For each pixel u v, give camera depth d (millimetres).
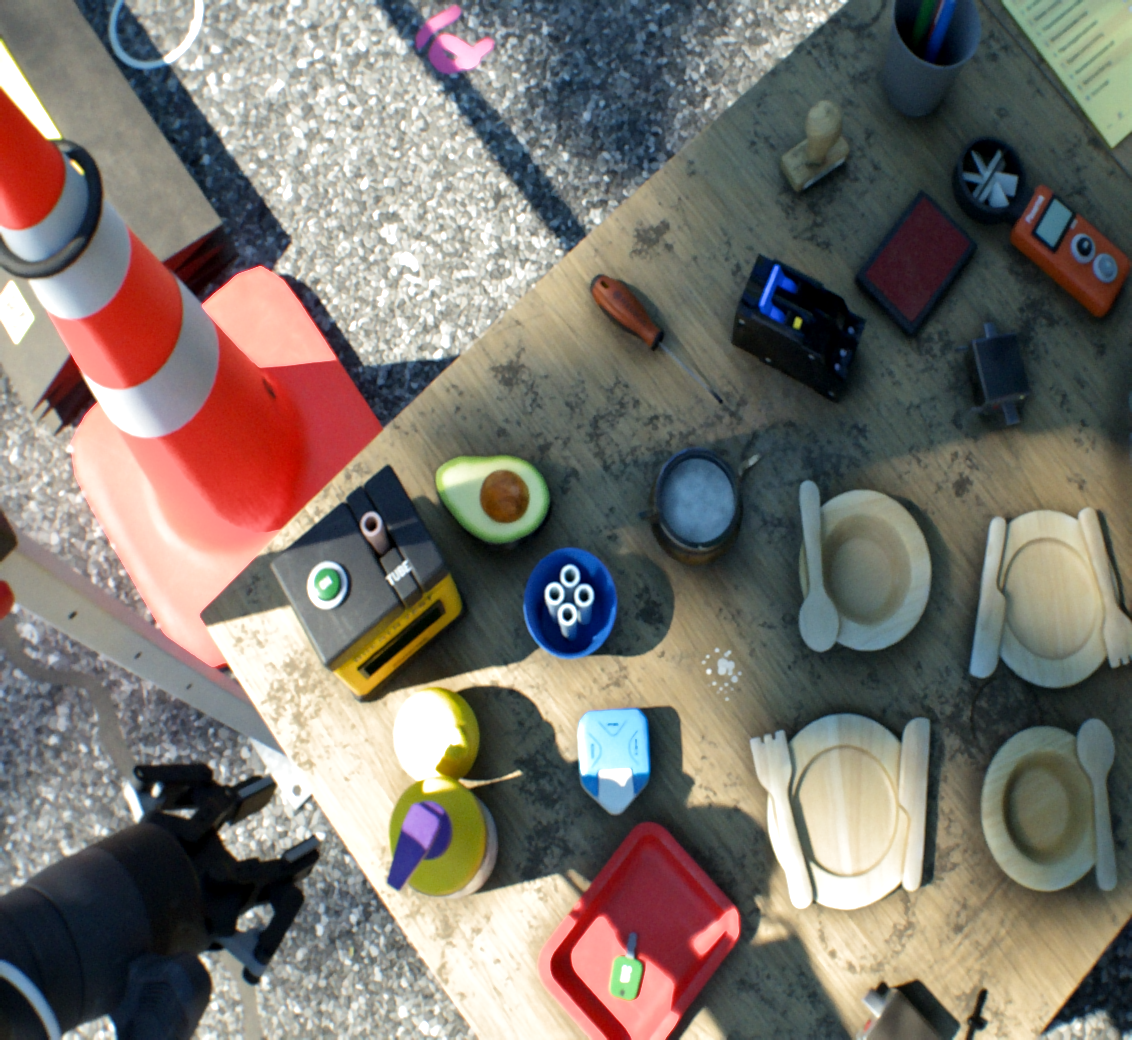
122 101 1817
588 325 1096
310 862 775
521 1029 963
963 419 1107
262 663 1008
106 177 1755
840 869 1006
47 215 1063
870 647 1024
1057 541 1080
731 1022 978
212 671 1283
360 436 1794
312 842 782
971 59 1191
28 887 590
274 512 1731
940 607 1067
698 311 1108
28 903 577
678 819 1010
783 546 1067
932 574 1073
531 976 973
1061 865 997
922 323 1118
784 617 1054
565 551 996
